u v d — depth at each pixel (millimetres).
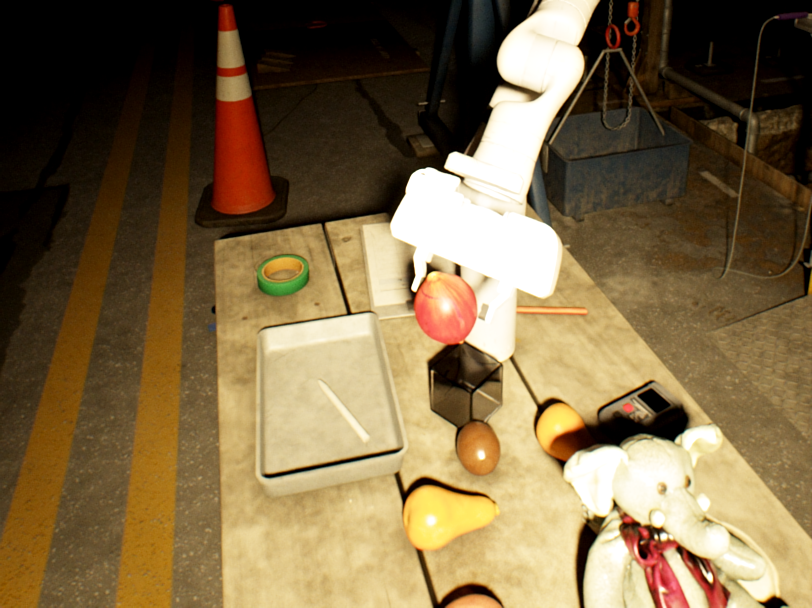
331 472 950
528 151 851
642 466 773
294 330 1212
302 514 926
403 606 817
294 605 819
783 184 3302
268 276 1410
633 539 756
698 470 986
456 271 1414
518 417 1075
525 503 940
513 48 886
